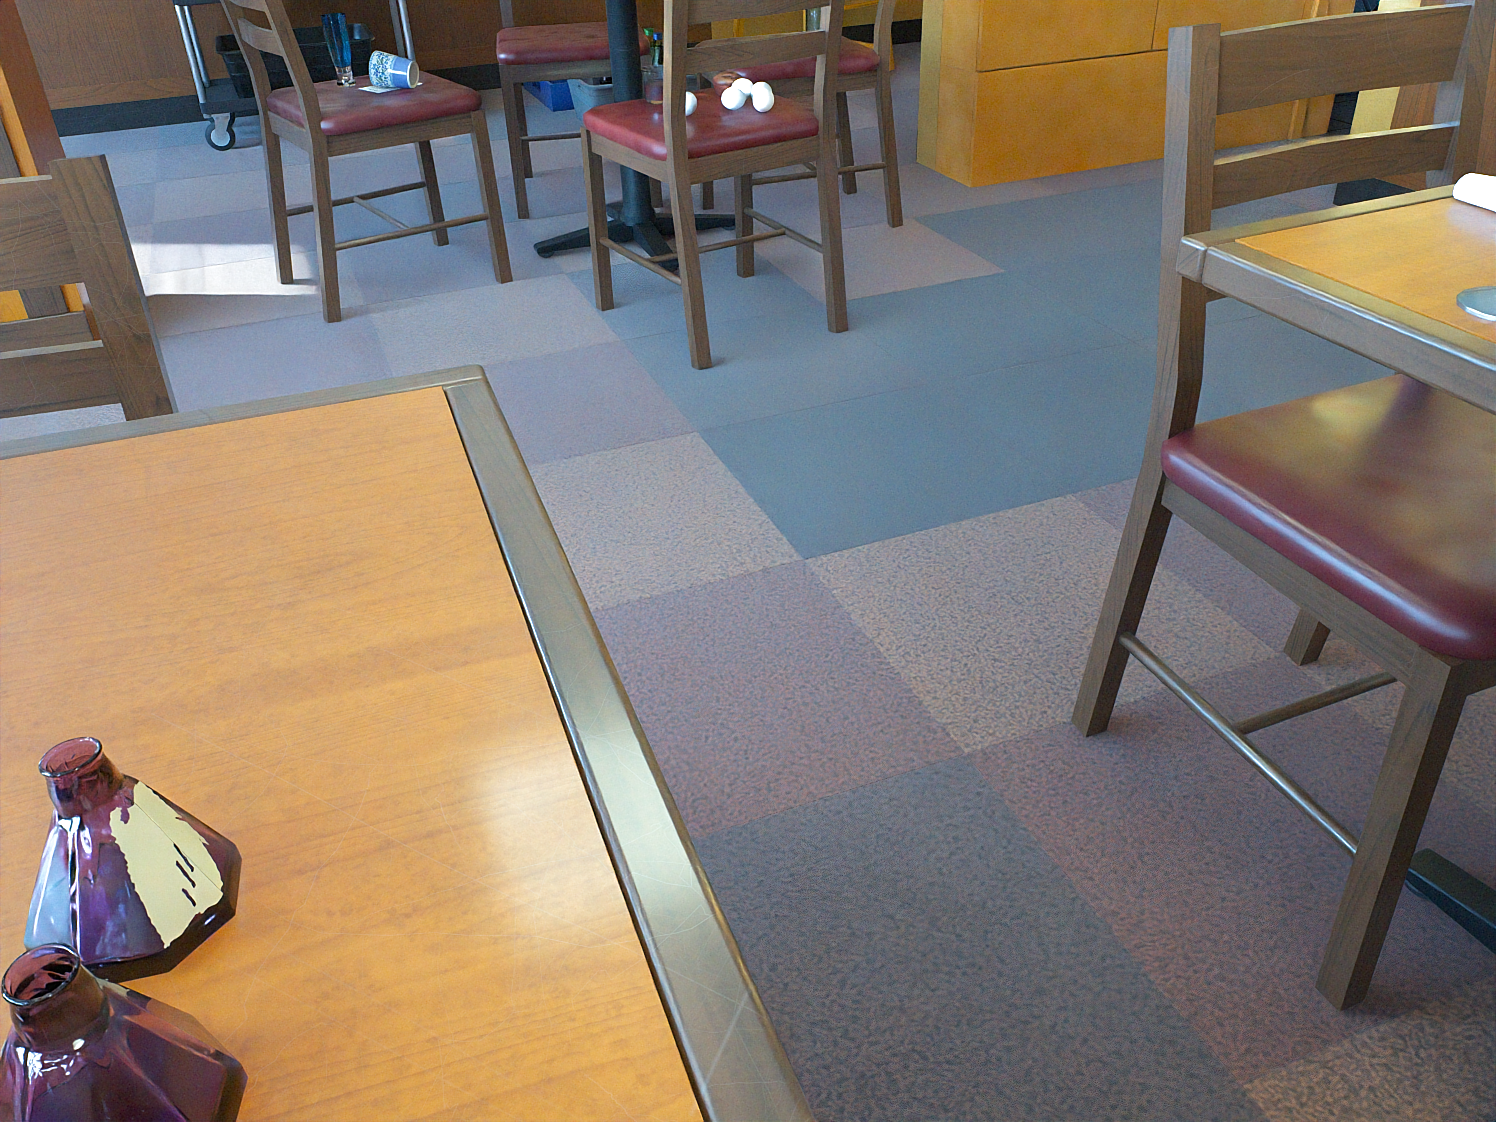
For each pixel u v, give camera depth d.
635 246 3.272
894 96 4.725
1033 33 3.465
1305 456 1.200
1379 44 1.205
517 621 0.502
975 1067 1.155
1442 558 1.037
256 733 0.447
